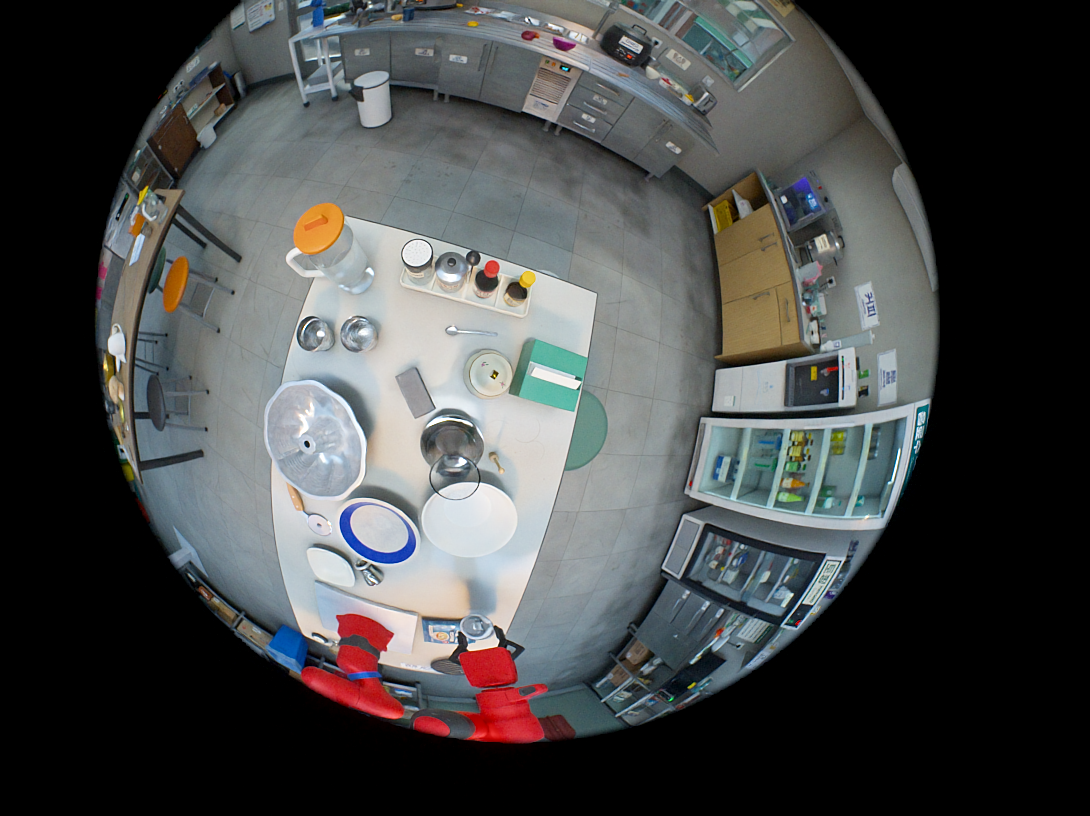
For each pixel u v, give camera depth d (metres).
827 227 0.909
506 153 1.684
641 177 2.068
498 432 0.554
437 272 0.505
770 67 0.570
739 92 1.029
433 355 0.553
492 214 1.533
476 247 1.457
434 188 1.469
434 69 1.340
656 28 0.855
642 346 1.626
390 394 0.509
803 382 0.993
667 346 1.693
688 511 1.474
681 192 2.241
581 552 1.209
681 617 0.728
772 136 1.198
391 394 0.510
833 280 0.971
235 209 1.015
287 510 0.350
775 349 1.273
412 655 0.267
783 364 1.138
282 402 0.368
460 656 0.177
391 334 0.537
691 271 1.960
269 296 1.053
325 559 0.336
